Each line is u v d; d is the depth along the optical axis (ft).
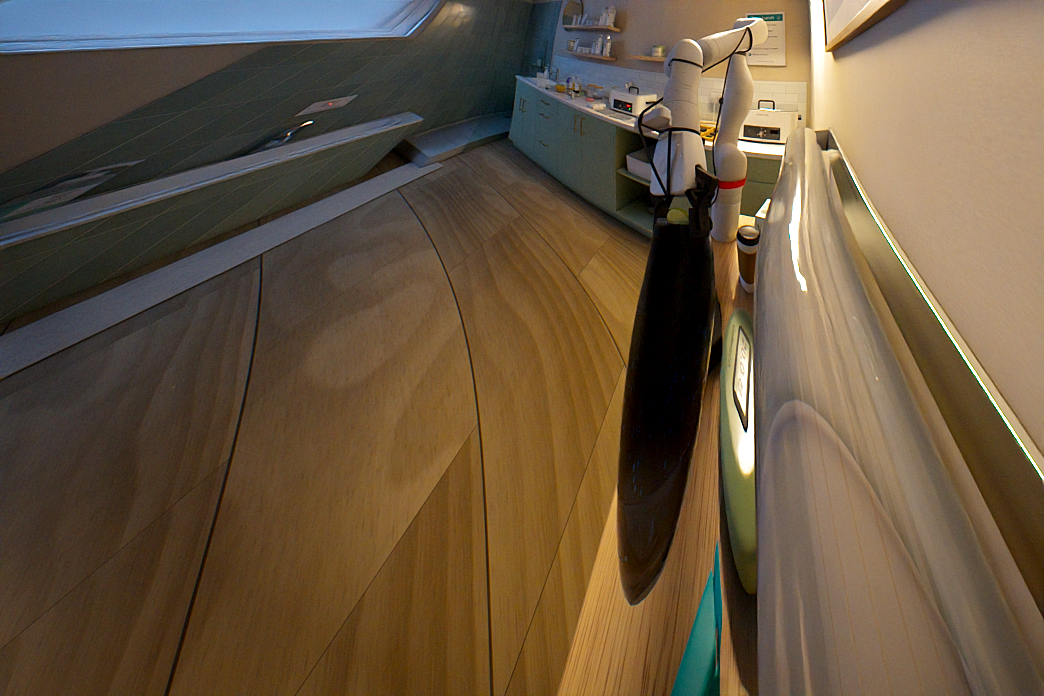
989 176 0.231
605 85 7.118
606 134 4.471
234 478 2.578
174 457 2.790
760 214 1.531
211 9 5.479
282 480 2.481
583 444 2.165
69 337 3.945
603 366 2.366
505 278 3.004
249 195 4.882
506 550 2.027
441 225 3.824
